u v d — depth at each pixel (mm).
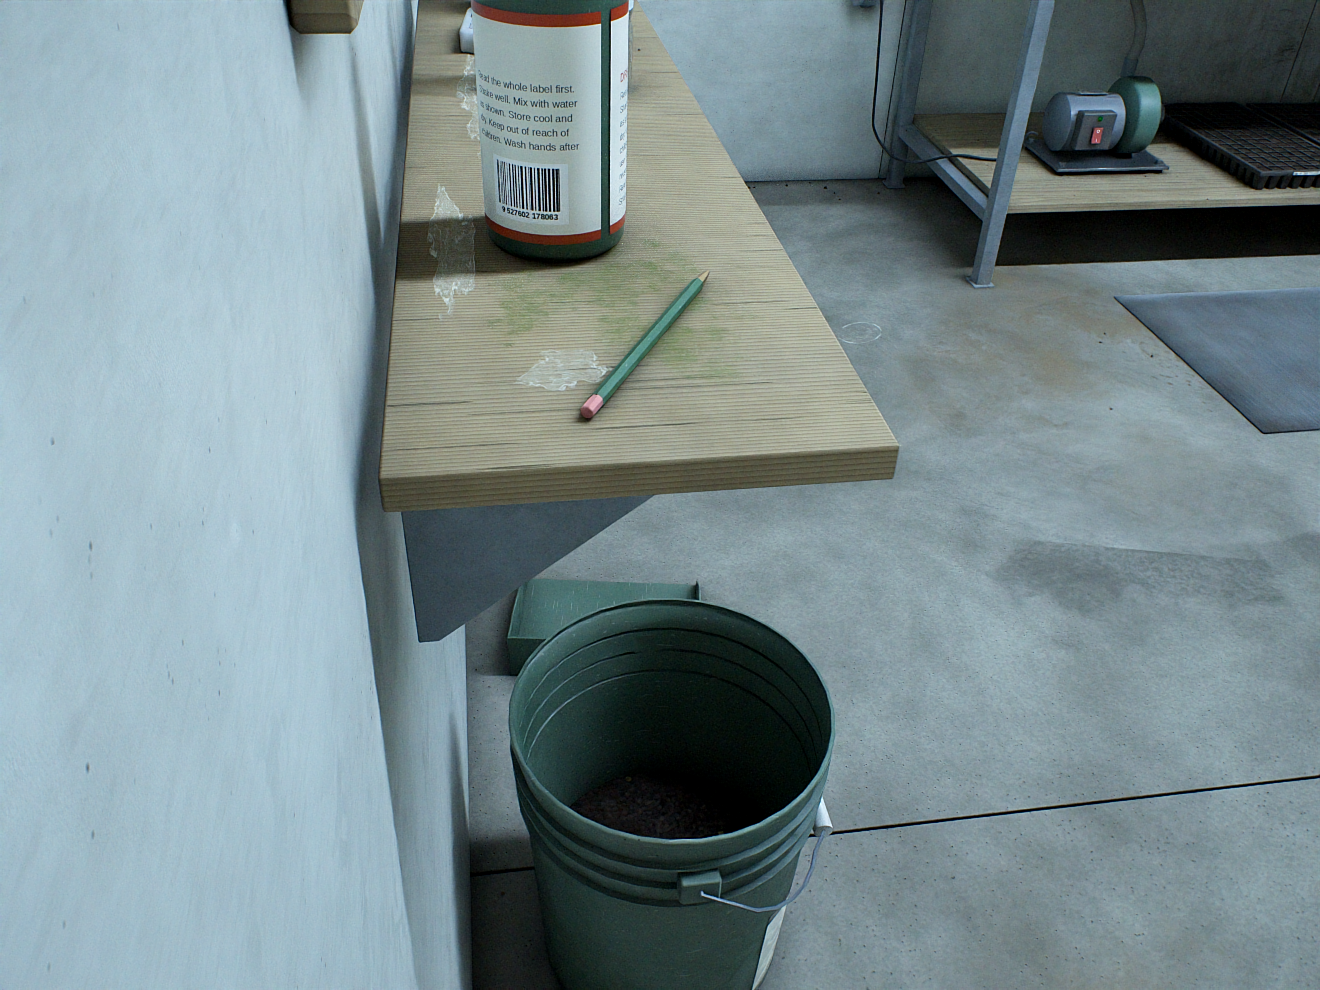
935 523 1894
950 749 1489
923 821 1393
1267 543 1884
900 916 1282
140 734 192
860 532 1866
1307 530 1918
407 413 524
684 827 1233
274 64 366
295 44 413
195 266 249
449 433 512
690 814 1248
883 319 2505
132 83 212
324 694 381
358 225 583
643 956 1046
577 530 610
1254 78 3233
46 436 160
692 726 1255
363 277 590
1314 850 1378
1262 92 3263
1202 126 2941
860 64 3022
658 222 721
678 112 908
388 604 606
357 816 439
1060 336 2470
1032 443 2110
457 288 633
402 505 492
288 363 355
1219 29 3127
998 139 2937
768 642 1139
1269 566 1833
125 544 191
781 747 1179
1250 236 2981
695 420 529
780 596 1727
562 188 630
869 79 3051
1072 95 2704
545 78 593
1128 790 1444
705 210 741
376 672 532
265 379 318
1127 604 1742
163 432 217
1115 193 2645
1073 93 2715
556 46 584
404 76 1065
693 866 942
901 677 1594
